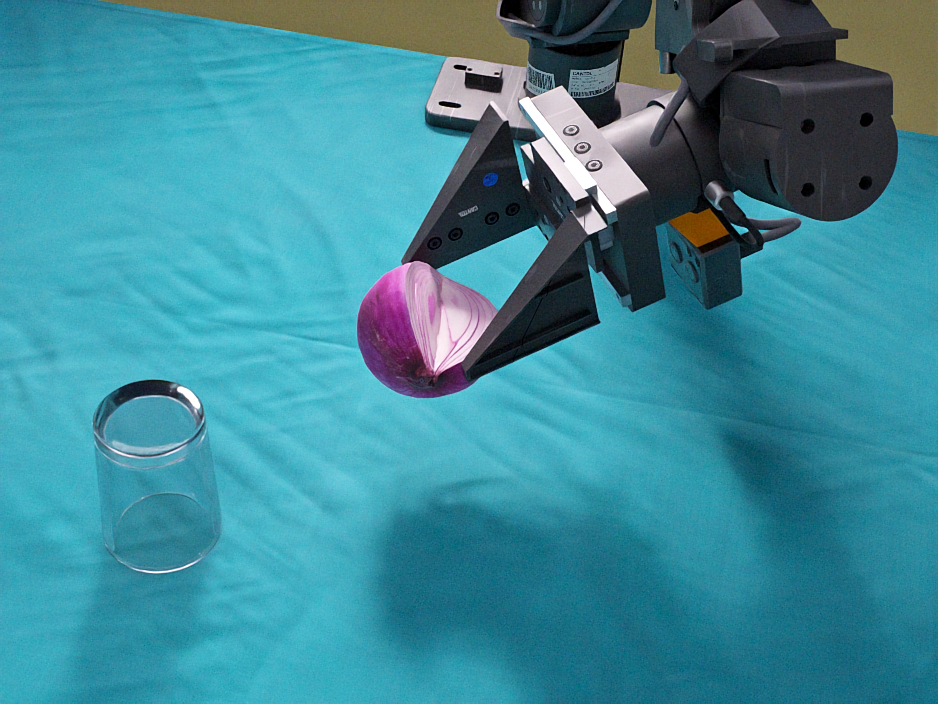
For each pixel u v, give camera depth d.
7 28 1.084
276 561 0.738
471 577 0.737
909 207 0.981
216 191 0.955
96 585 0.722
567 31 0.939
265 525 0.755
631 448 0.808
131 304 0.872
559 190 0.711
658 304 0.896
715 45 0.688
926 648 0.720
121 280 0.887
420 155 0.995
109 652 0.694
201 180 0.963
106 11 1.108
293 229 0.931
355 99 1.040
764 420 0.829
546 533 0.761
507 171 0.770
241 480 0.776
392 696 0.685
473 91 1.036
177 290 0.883
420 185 0.971
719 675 0.702
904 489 0.796
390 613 0.719
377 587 0.730
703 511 0.777
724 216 0.763
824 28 0.714
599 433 0.815
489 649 0.706
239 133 1.003
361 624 0.713
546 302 0.723
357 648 0.703
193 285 0.887
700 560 0.753
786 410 0.835
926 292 0.918
